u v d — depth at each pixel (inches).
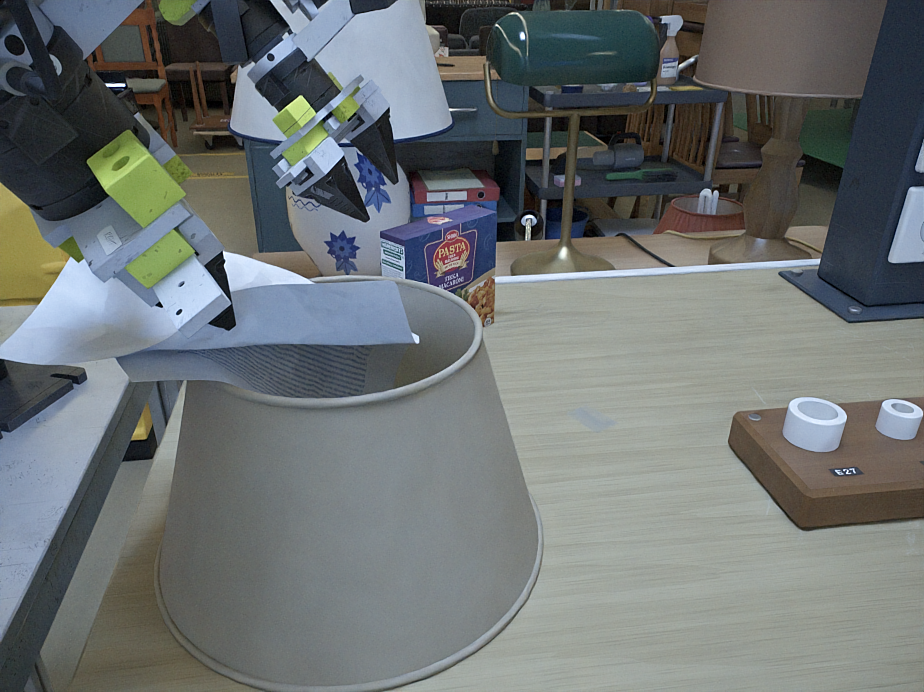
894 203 31.51
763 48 37.59
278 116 24.55
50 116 10.45
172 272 11.25
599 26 39.33
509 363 29.28
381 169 29.58
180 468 17.04
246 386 16.99
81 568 65.99
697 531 20.61
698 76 42.11
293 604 15.58
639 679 16.35
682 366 29.12
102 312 16.47
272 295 15.30
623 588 18.70
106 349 15.45
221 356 17.08
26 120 10.32
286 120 24.56
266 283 18.70
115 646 17.12
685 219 58.23
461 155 121.78
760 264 39.72
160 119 197.67
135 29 201.94
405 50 35.20
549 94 100.60
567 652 16.96
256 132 35.41
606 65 39.51
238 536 15.65
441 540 16.08
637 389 27.51
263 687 15.98
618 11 40.37
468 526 16.53
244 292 15.18
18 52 10.28
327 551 15.29
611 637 17.35
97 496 25.01
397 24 34.78
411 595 15.91
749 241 45.71
